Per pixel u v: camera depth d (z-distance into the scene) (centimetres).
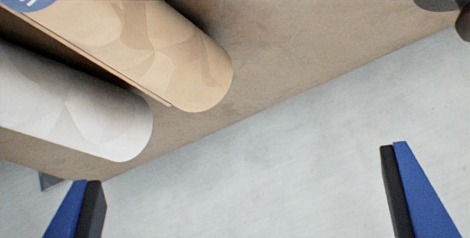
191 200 76.7
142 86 57.0
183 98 57.0
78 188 12.9
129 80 55.7
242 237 73.7
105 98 59.1
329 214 71.2
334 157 72.4
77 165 73.7
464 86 69.7
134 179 79.7
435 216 11.4
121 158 62.7
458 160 68.2
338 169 72.0
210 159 77.1
